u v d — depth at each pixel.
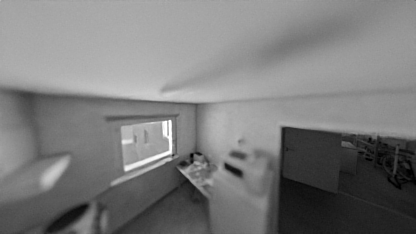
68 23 0.149
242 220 0.797
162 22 0.148
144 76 0.385
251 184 0.827
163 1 0.119
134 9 0.129
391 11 0.132
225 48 0.210
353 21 0.146
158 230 1.200
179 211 1.425
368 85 0.529
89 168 0.985
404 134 0.597
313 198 1.632
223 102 1.578
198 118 2.104
